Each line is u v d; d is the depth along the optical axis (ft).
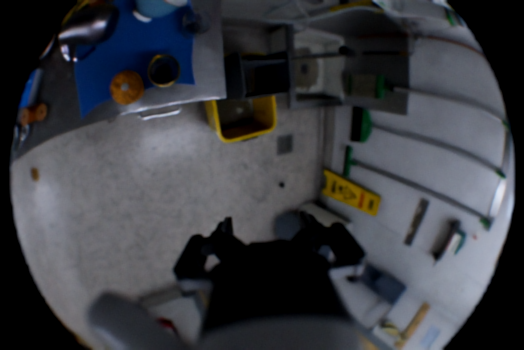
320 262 0.394
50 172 2.487
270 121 3.763
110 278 3.908
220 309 0.215
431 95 2.841
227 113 3.813
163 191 4.129
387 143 4.308
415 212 3.970
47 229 2.589
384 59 3.622
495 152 1.806
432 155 3.334
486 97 1.693
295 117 5.388
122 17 0.729
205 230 5.089
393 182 4.406
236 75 2.383
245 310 0.195
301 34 3.925
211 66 1.169
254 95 2.780
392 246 4.732
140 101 1.017
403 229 4.348
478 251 2.264
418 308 3.522
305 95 5.061
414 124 3.549
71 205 2.963
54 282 2.707
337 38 4.187
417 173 3.764
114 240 3.768
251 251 0.418
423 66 2.878
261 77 3.223
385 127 4.237
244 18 3.179
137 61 0.912
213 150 4.460
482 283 1.747
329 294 0.231
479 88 1.804
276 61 2.499
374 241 5.299
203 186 4.633
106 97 0.885
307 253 0.435
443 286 3.162
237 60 2.226
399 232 4.473
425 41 2.551
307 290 0.224
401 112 3.736
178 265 0.398
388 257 4.898
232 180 5.014
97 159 3.111
